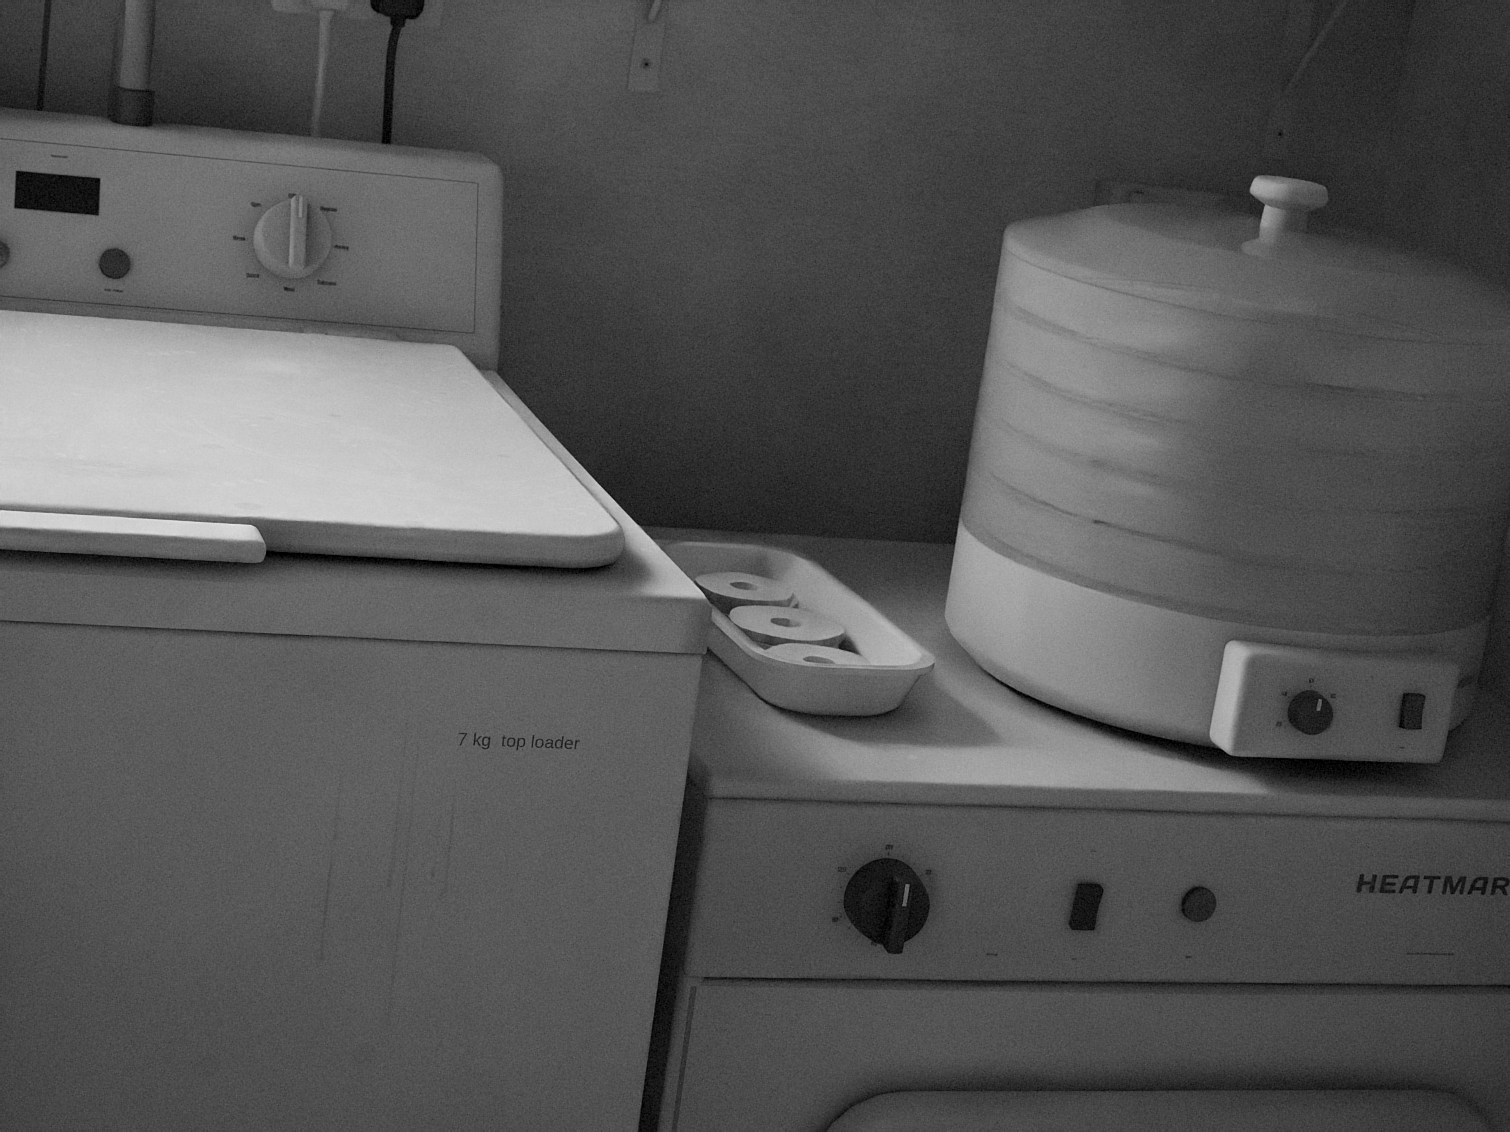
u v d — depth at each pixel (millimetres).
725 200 2195
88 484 1484
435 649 1492
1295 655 1728
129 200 1924
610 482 2229
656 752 1540
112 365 1748
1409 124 2307
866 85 2202
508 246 2159
